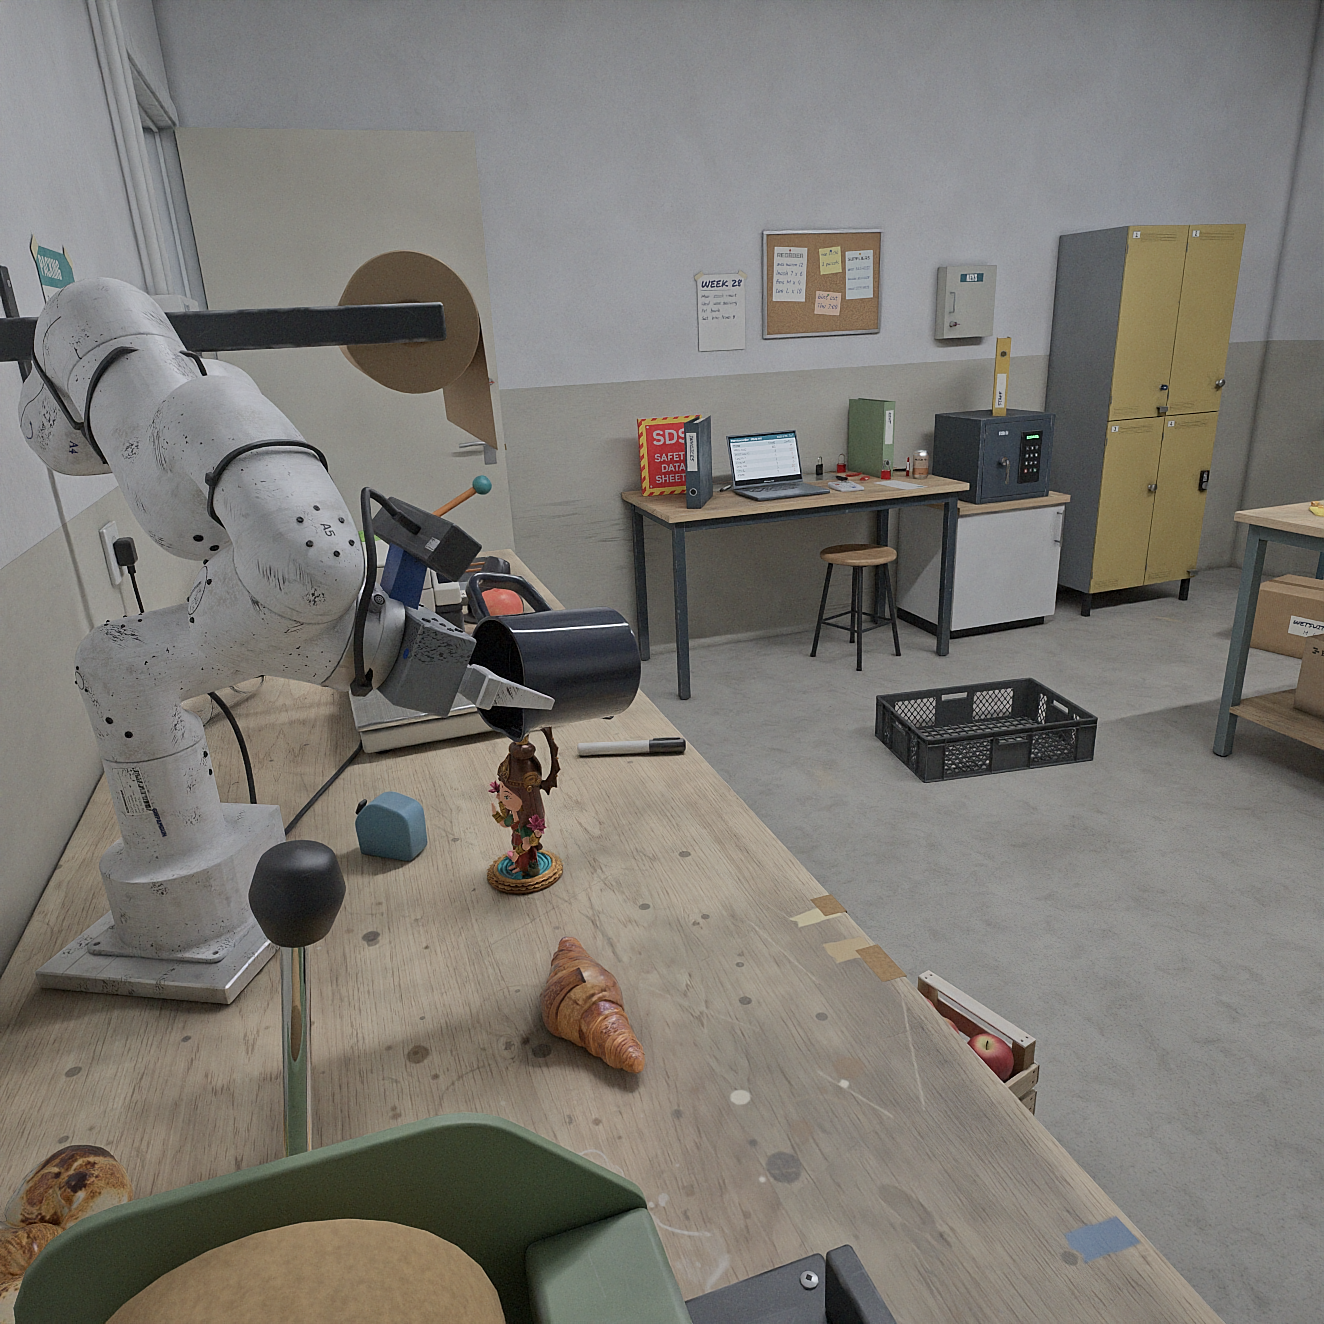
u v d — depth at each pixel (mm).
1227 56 4367
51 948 863
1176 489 4495
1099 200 4377
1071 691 3695
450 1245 370
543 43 3455
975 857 2602
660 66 3605
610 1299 397
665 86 3631
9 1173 627
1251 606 2934
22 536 1069
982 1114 637
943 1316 510
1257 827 2684
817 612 4553
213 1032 747
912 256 4164
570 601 4133
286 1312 314
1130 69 4230
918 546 4419
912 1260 541
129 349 600
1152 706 3522
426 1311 333
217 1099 680
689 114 3690
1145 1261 534
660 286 3852
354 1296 324
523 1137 409
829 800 2947
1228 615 4498
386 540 667
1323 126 4509
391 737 1219
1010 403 4550
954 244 4211
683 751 1192
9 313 1129
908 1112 641
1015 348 4469
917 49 3899
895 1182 590
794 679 3953
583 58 3512
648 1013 746
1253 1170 1628
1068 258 4331
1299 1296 1420
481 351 917
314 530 555
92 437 615
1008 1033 1662
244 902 839
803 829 2786
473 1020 747
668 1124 641
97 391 597
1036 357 4519
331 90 3289
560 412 3874
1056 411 4545
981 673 3922
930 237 4164
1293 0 4389
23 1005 789
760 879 918
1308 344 4731
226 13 3131
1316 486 4800
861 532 4498
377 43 3291
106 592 1385
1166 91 4320
